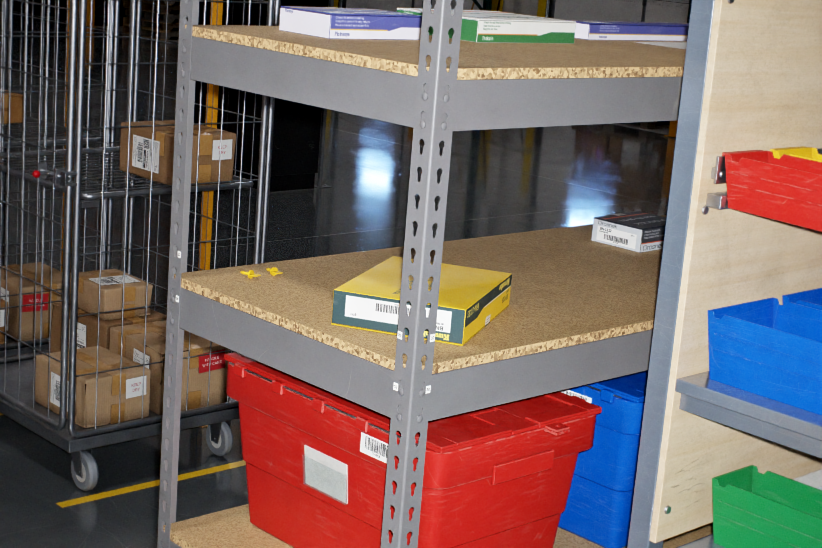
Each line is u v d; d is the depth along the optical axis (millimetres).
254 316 2334
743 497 2210
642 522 2233
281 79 2226
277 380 2460
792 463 2451
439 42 1970
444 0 1958
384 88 2061
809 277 2359
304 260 2675
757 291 2262
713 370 2163
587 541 2679
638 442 2573
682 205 2122
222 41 2328
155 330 4952
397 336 2086
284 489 2531
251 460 2583
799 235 2311
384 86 2060
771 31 2138
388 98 2057
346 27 2362
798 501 2261
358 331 2236
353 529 2406
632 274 2774
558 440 2385
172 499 2607
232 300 2375
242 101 9907
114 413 4634
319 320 2280
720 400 2106
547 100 2145
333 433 2367
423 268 2040
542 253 2896
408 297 2063
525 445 2330
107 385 4596
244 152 9945
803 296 2326
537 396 2490
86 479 4557
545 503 2438
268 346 2314
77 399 4584
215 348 4833
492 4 17969
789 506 2273
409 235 2049
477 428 2305
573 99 2184
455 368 2136
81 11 4182
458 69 2009
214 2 4966
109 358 4775
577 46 2619
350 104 2116
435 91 1985
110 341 4955
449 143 2022
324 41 2283
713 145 2100
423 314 2060
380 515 2340
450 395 2138
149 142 4669
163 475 2567
